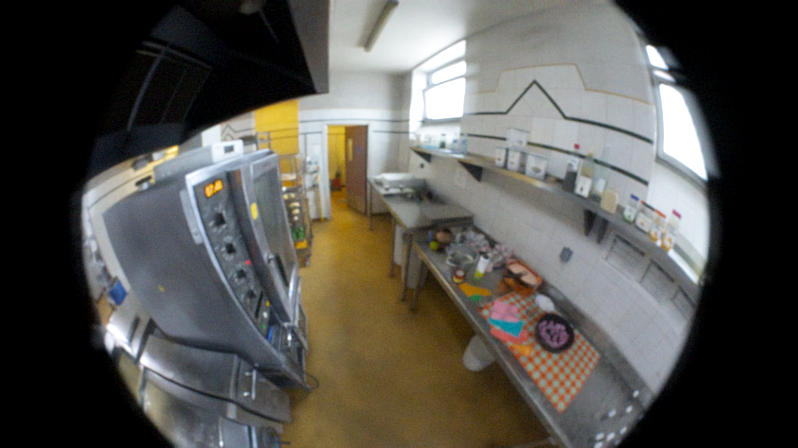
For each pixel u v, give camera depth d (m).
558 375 0.513
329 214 3.991
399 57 2.199
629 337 0.346
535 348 0.702
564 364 0.556
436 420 0.928
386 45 1.795
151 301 0.320
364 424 0.889
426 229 1.733
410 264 2.171
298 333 1.252
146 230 0.255
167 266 0.338
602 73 0.370
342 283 2.374
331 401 1.038
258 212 0.716
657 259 0.274
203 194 0.377
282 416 0.651
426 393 1.167
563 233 0.963
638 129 0.300
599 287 0.670
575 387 0.402
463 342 1.637
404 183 2.738
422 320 1.915
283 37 0.602
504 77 1.142
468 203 1.974
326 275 2.483
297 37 0.649
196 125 0.647
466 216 1.805
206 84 0.519
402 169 3.771
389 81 3.102
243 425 0.342
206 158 0.430
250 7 0.222
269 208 1.136
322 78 0.630
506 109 1.248
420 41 1.630
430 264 1.429
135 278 0.245
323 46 0.343
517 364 0.650
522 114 1.114
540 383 0.513
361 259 2.879
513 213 1.401
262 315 0.692
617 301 0.518
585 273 0.786
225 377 0.442
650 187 0.342
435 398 1.118
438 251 1.587
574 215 0.871
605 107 0.469
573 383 0.429
